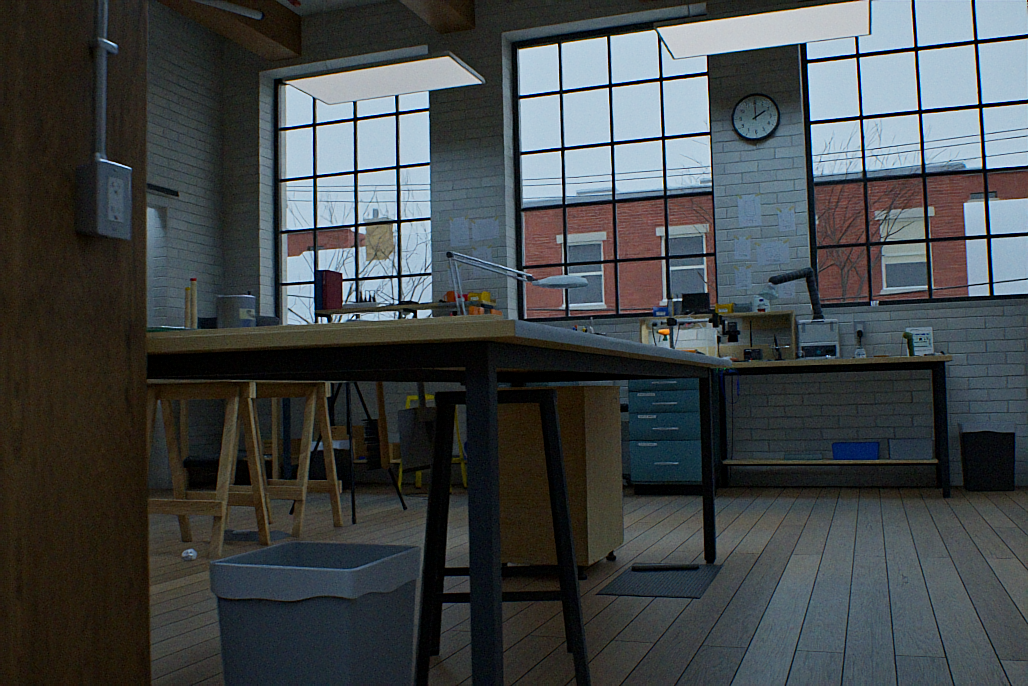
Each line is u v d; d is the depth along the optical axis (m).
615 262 7.133
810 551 3.841
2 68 1.411
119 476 1.558
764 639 2.506
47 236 1.437
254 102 7.998
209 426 7.774
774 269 6.535
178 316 7.474
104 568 1.517
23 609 1.365
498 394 2.174
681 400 6.037
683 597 3.045
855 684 2.094
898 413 6.230
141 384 1.616
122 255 1.586
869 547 3.888
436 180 7.407
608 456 3.657
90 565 1.489
